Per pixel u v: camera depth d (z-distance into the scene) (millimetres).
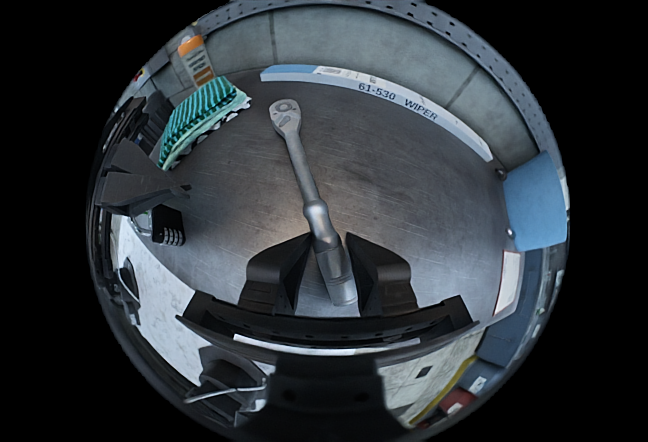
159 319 169
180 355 151
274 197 160
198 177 158
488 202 192
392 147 187
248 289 64
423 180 180
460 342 897
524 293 472
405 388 757
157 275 202
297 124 153
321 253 127
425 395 679
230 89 132
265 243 149
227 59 170
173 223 123
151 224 86
